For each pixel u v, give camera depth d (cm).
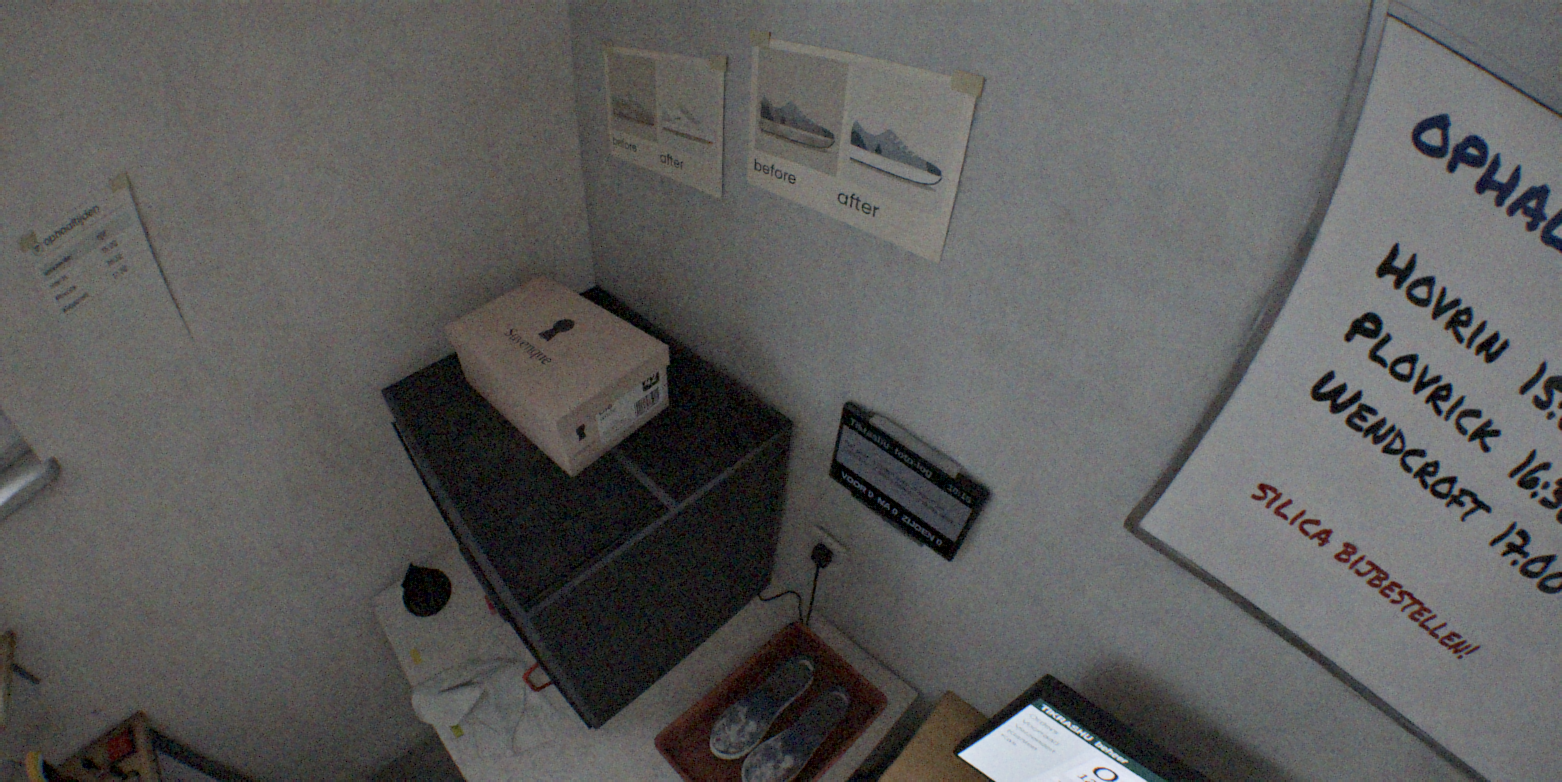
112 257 43.6
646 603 82.1
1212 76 30.0
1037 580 67.2
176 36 38.5
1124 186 40.2
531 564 65.8
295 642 96.8
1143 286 42.8
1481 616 18.3
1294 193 28.8
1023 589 69.8
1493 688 16.2
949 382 64.9
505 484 75.2
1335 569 33.2
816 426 87.8
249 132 55.0
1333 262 27.2
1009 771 65.7
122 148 39.1
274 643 91.9
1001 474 64.8
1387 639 28.2
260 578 84.8
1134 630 57.6
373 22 61.1
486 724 91.4
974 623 80.6
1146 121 36.1
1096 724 50.3
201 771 74.2
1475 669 18.4
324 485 90.9
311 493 89.1
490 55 78.4
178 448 63.2
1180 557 47.7
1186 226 37.5
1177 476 45.5
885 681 104.0
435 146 80.0
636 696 99.1
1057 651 69.4
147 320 52.0
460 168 85.5
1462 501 20.4
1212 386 40.9
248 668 87.2
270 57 51.9
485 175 89.8
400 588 112.0
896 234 60.5
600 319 85.9
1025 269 51.3
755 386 94.9
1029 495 62.8
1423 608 24.4
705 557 89.2
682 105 75.2
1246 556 41.5
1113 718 50.5
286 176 63.0
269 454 79.0
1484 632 17.8
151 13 33.4
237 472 74.5
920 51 47.9
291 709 100.9
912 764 82.4
